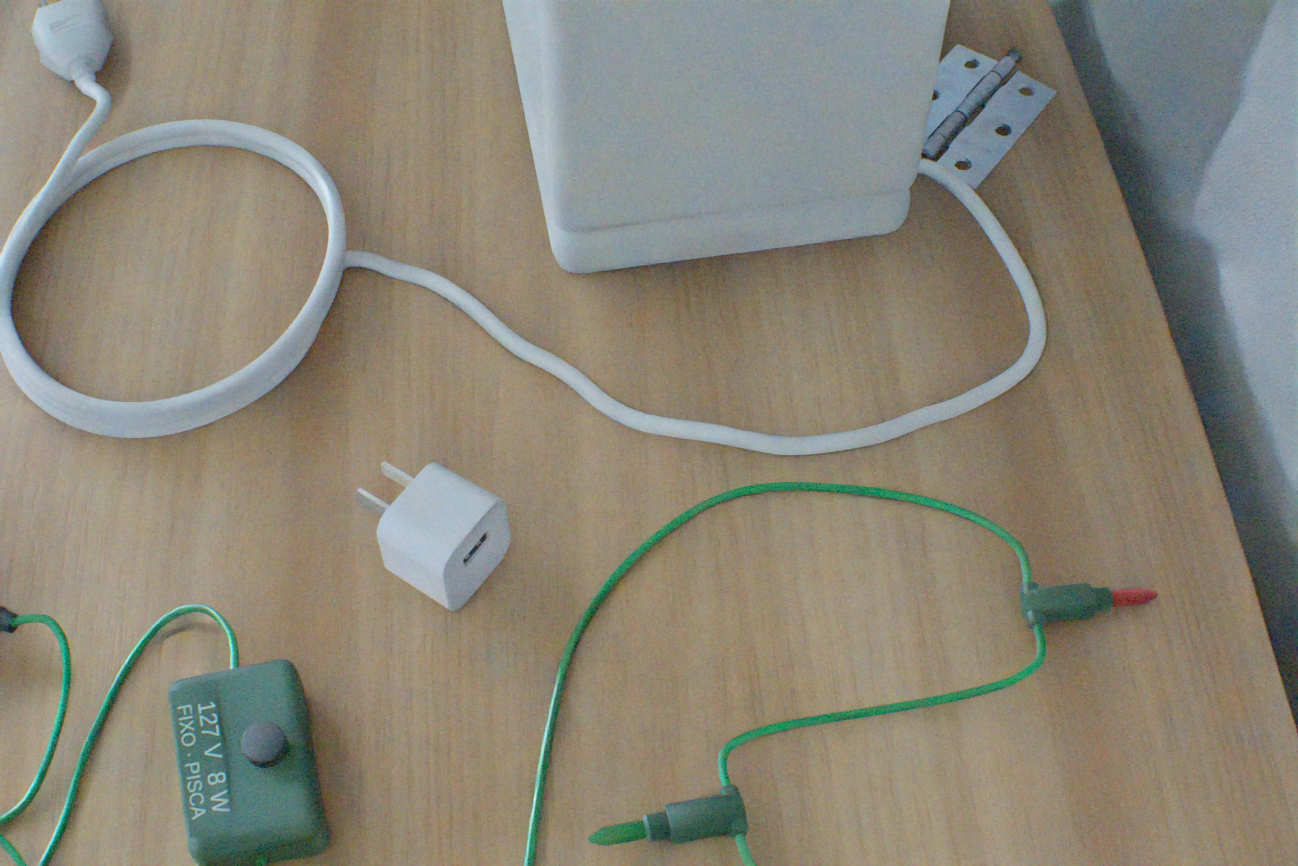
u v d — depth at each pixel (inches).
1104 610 20.24
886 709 19.48
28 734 19.19
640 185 21.58
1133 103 27.13
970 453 21.96
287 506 21.31
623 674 19.91
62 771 18.91
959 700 19.73
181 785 18.14
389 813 18.75
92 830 18.47
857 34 20.04
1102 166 25.33
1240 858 18.41
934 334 23.19
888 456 21.91
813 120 21.17
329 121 25.70
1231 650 20.14
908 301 23.55
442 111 25.84
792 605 20.52
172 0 27.62
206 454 21.79
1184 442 22.11
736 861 18.47
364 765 19.11
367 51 26.73
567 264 22.71
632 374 22.69
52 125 25.71
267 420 22.14
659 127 20.76
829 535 21.15
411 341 23.00
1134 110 27.11
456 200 24.65
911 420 21.98
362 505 21.34
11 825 18.45
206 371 22.64
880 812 18.84
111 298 23.44
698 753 19.29
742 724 19.53
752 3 19.31
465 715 19.54
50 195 23.68
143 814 18.63
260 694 18.79
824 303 23.51
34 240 24.15
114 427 21.75
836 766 19.20
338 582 20.63
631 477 21.66
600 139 20.74
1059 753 19.29
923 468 21.80
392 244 24.10
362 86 26.20
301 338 22.24
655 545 21.03
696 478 21.66
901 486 21.62
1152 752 19.29
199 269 23.79
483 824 18.70
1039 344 22.79
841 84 20.71
